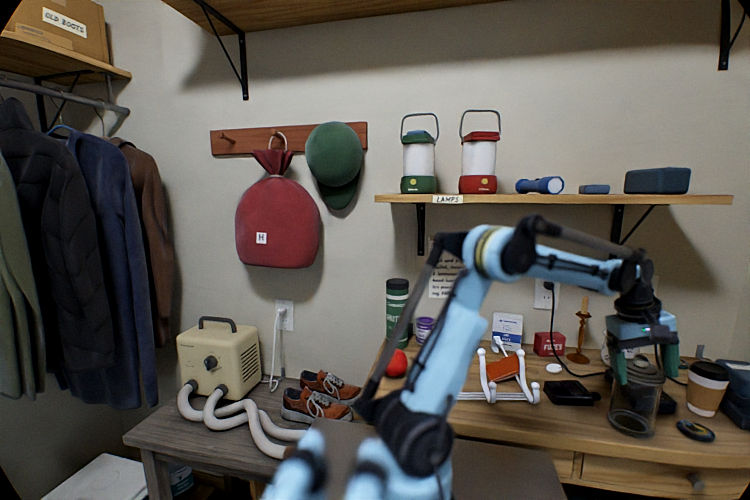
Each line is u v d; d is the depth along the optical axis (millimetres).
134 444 929
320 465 215
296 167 1087
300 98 1041
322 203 1090
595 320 971
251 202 1006
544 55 875
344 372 1191
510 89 908
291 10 911
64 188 800
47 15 916
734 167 828
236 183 1146
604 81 857
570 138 898
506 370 821
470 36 905
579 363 897
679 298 912
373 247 1080
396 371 811
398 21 938
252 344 1135
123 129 1208
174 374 1377
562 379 823
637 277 544
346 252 1104
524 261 378
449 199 764
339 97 1014
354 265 1106
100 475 1110
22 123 818
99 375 1108
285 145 1062
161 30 1102
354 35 971
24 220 838
